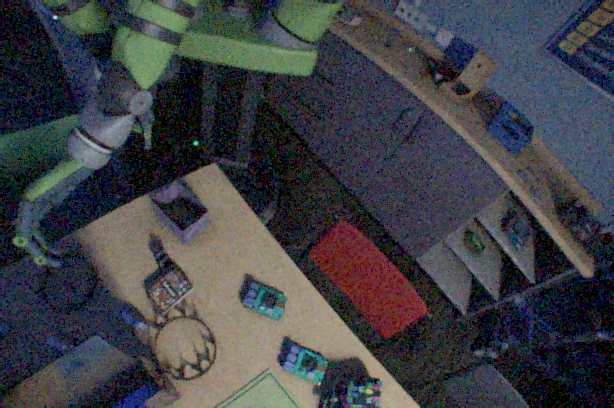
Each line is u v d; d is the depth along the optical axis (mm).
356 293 812
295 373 528
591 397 1234
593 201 1094
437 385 1322
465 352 1479
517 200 1428
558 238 899
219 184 737
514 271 1395
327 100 1551
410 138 1281
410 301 708
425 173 1306
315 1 583
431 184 1307
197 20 625
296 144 1994
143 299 524
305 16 594
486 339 1569
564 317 1906
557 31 945
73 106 1589
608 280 1569
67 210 1226
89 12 361
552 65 1014
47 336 412
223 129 1214
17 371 374
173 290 542
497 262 1450
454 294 1547
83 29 374
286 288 639
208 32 599
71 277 486
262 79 1004
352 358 590
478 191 1135
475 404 686
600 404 1227
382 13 1508
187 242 617
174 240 617
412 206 1452
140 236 594
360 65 1287
